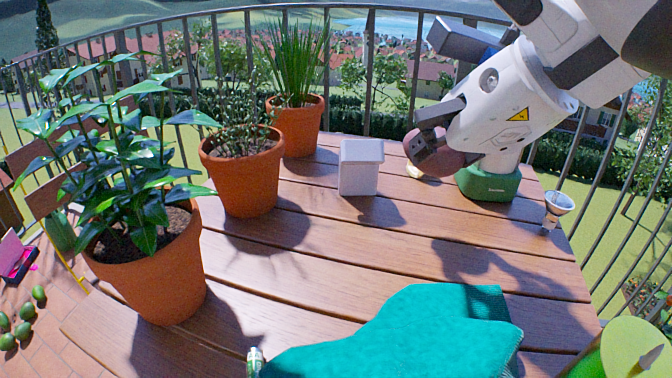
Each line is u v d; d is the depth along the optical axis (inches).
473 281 12.84
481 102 8.51
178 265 9.35
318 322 11.25
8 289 39.02
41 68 40.64
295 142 21.72
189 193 9.81
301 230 15.80
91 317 10.32
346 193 18.38
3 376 25.11
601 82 5.61
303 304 11.98
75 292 42.14
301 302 12.04
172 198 9.54
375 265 13.82
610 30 3.05
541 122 8.70
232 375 9.21
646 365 3.97
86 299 11.05
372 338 10.00
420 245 14.91
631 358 4.31
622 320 5.19
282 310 11.67
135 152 6.20
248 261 13.85
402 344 9.83
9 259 42.46
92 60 36.07
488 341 8.92
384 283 12.91
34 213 20.27
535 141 25.76
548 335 10.09
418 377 8.78
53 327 35.37
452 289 12.19
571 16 5.22
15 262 44.07
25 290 39.96
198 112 8.49
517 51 7.47
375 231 15.80
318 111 20.90
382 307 11.54
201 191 10.07
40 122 5.18
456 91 9.56
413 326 10.47
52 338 33.69
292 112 19.98
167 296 9.53
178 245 8.85
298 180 19.94
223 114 13.23
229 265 13.59
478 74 8.58
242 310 11.56
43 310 37.51
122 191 7.31
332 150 23.70
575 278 12.48
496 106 8.09
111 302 11.15
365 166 17.37
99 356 8.93
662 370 3.77
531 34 6.31
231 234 15.54
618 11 2.61
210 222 16.15
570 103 7.64
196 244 9.87
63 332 9.41
